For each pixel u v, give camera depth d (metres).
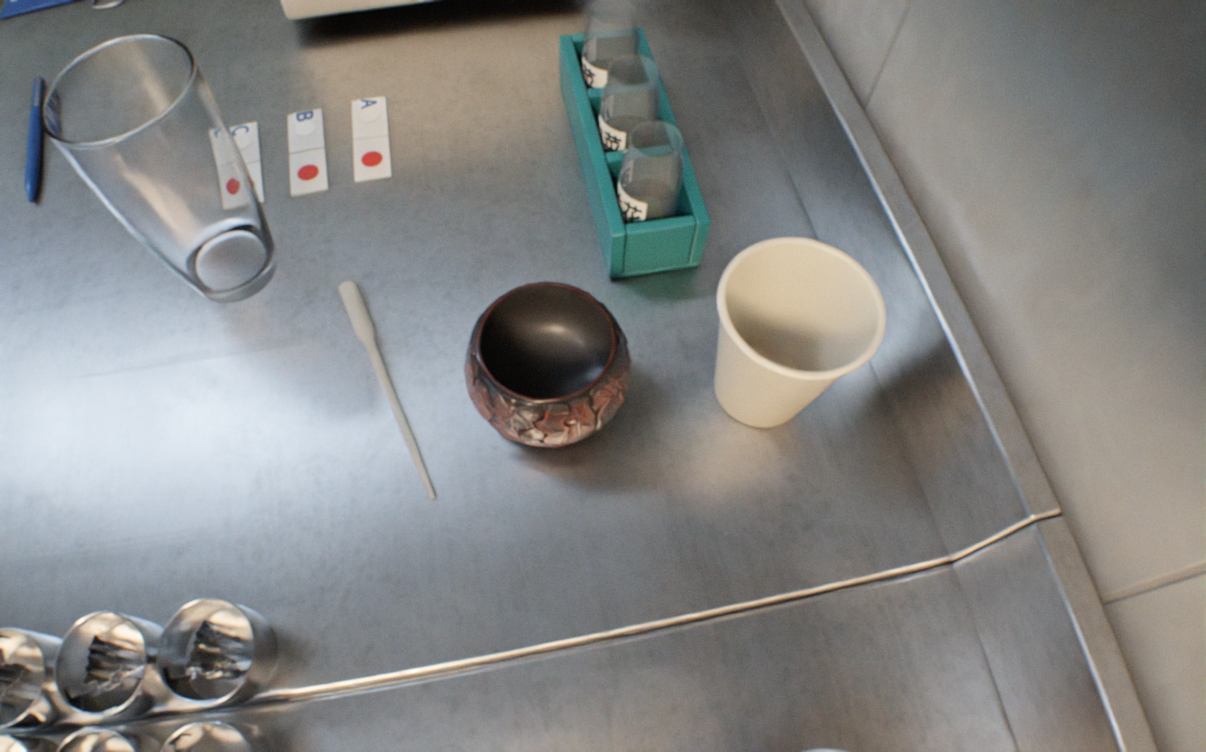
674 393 0.410
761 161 0.496
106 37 0.545
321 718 0.325
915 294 0.362
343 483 0.379
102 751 0.311
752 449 0.396
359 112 0.503
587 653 0.344
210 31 0.547
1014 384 0.332
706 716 0.332
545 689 0.335
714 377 0.409
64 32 0.549
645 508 0.378
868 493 0.386
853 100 0.414
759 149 0.501
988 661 0.344
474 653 0.342
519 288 0.368
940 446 0.362
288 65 0.528
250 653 0.337
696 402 0.408
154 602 0.345
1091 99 0.255
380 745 0.321
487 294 0.437
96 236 0.450
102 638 0.311
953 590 0.363
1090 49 0.250
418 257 0.448
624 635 0.351
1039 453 0.321
